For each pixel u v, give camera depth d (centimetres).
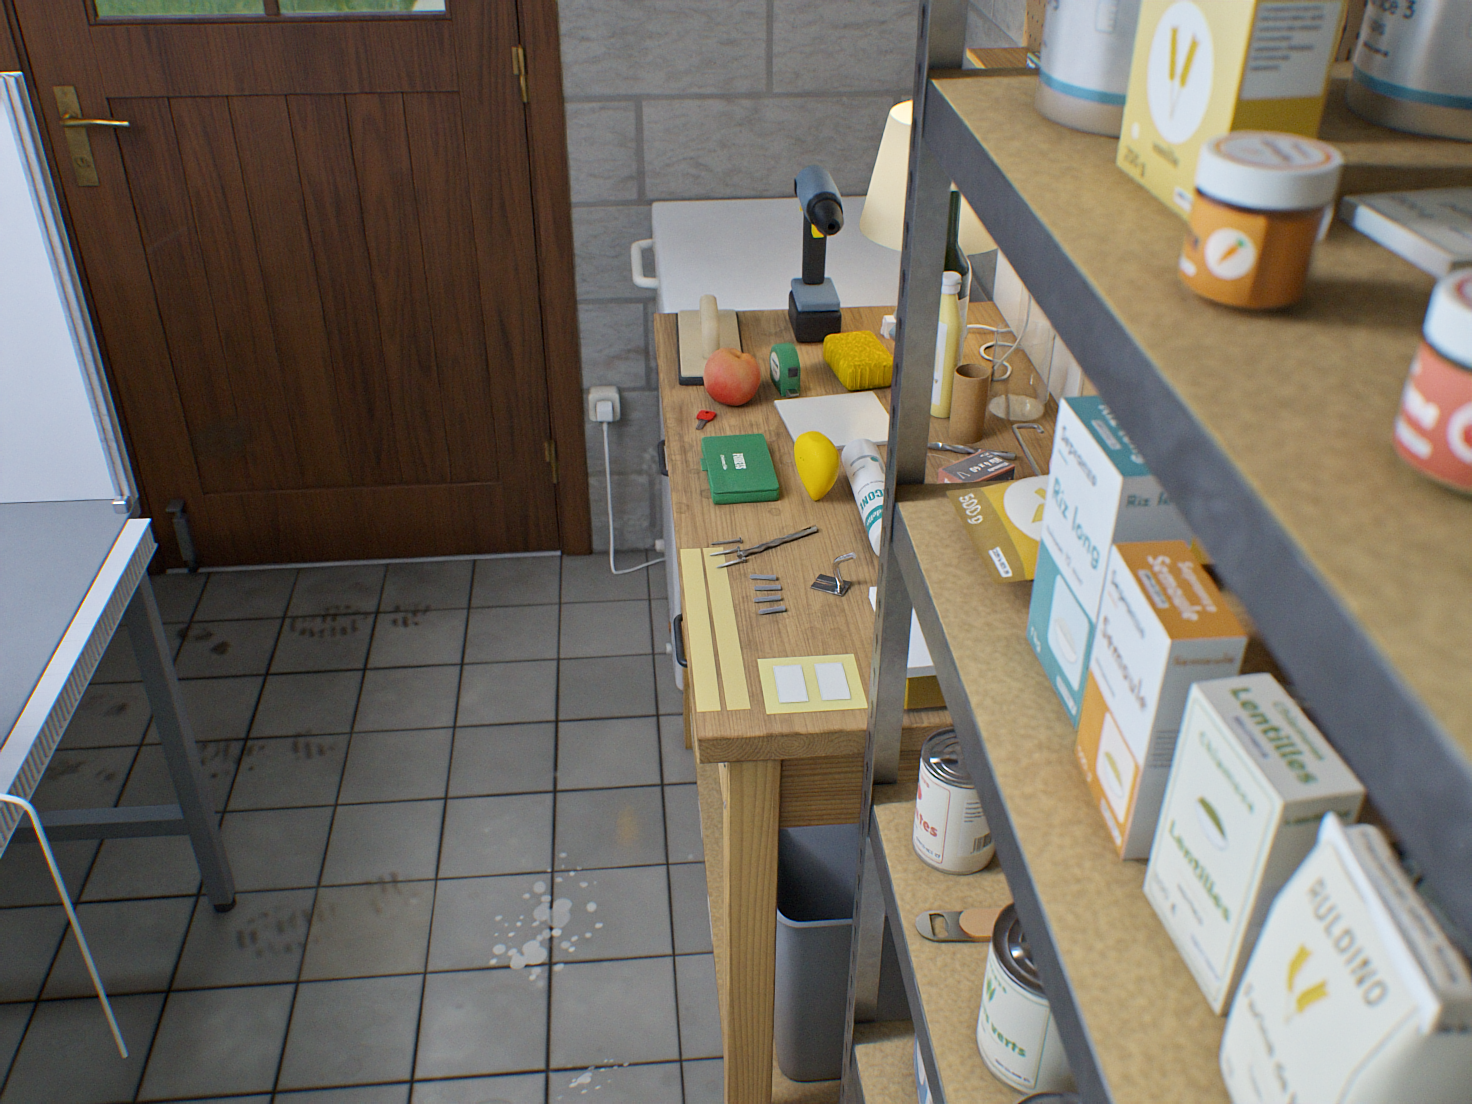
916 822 124.9
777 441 187.1
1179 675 72.1
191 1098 201.2
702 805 230.0
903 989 175.9
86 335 176.1
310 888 235.5
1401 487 48.7
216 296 281.1
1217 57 66.5
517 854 242.1
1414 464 48.6
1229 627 71.8
